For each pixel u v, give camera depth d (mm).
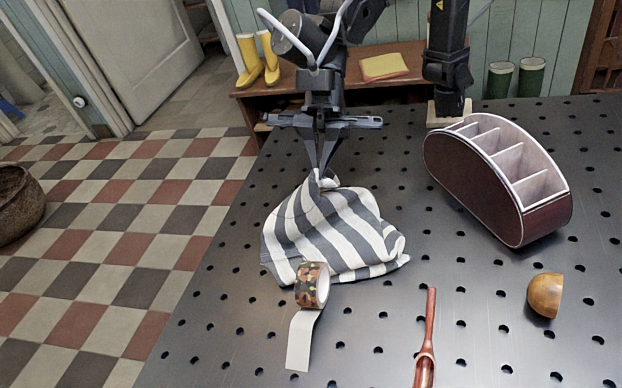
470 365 473
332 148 553
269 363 530
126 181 2318
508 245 572
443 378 469
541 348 470
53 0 2210
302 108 548
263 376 519
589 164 659
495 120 601
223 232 733
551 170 534
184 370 550
